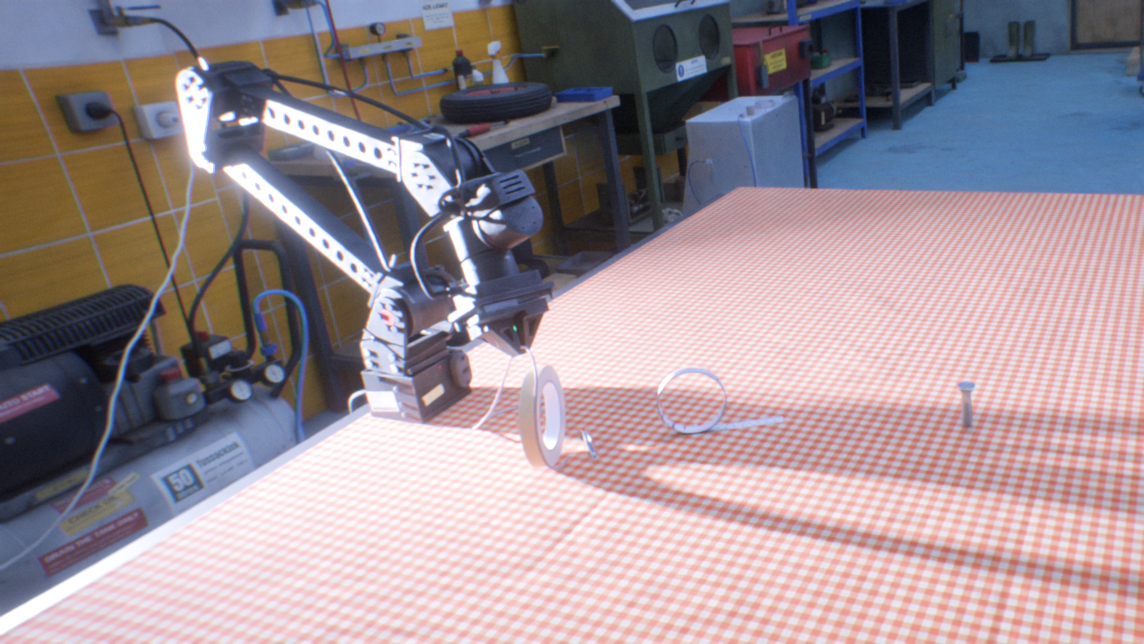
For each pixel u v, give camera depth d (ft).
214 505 3.530
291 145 9.564
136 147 8.075
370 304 3.910
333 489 3.541
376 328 3.902
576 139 14.164
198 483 7.029
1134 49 28.112
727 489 3.292
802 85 18.020
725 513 3.155
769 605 2.701
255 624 2.835
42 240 7.524
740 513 3.147
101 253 7.883
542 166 13.476
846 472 3.328
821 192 7.040
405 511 3.351
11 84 7.328
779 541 2.982
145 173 8.151
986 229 5.828
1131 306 4.500
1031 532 2.914
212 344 7.495
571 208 14.149
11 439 6.007
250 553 3.191
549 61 12.550
